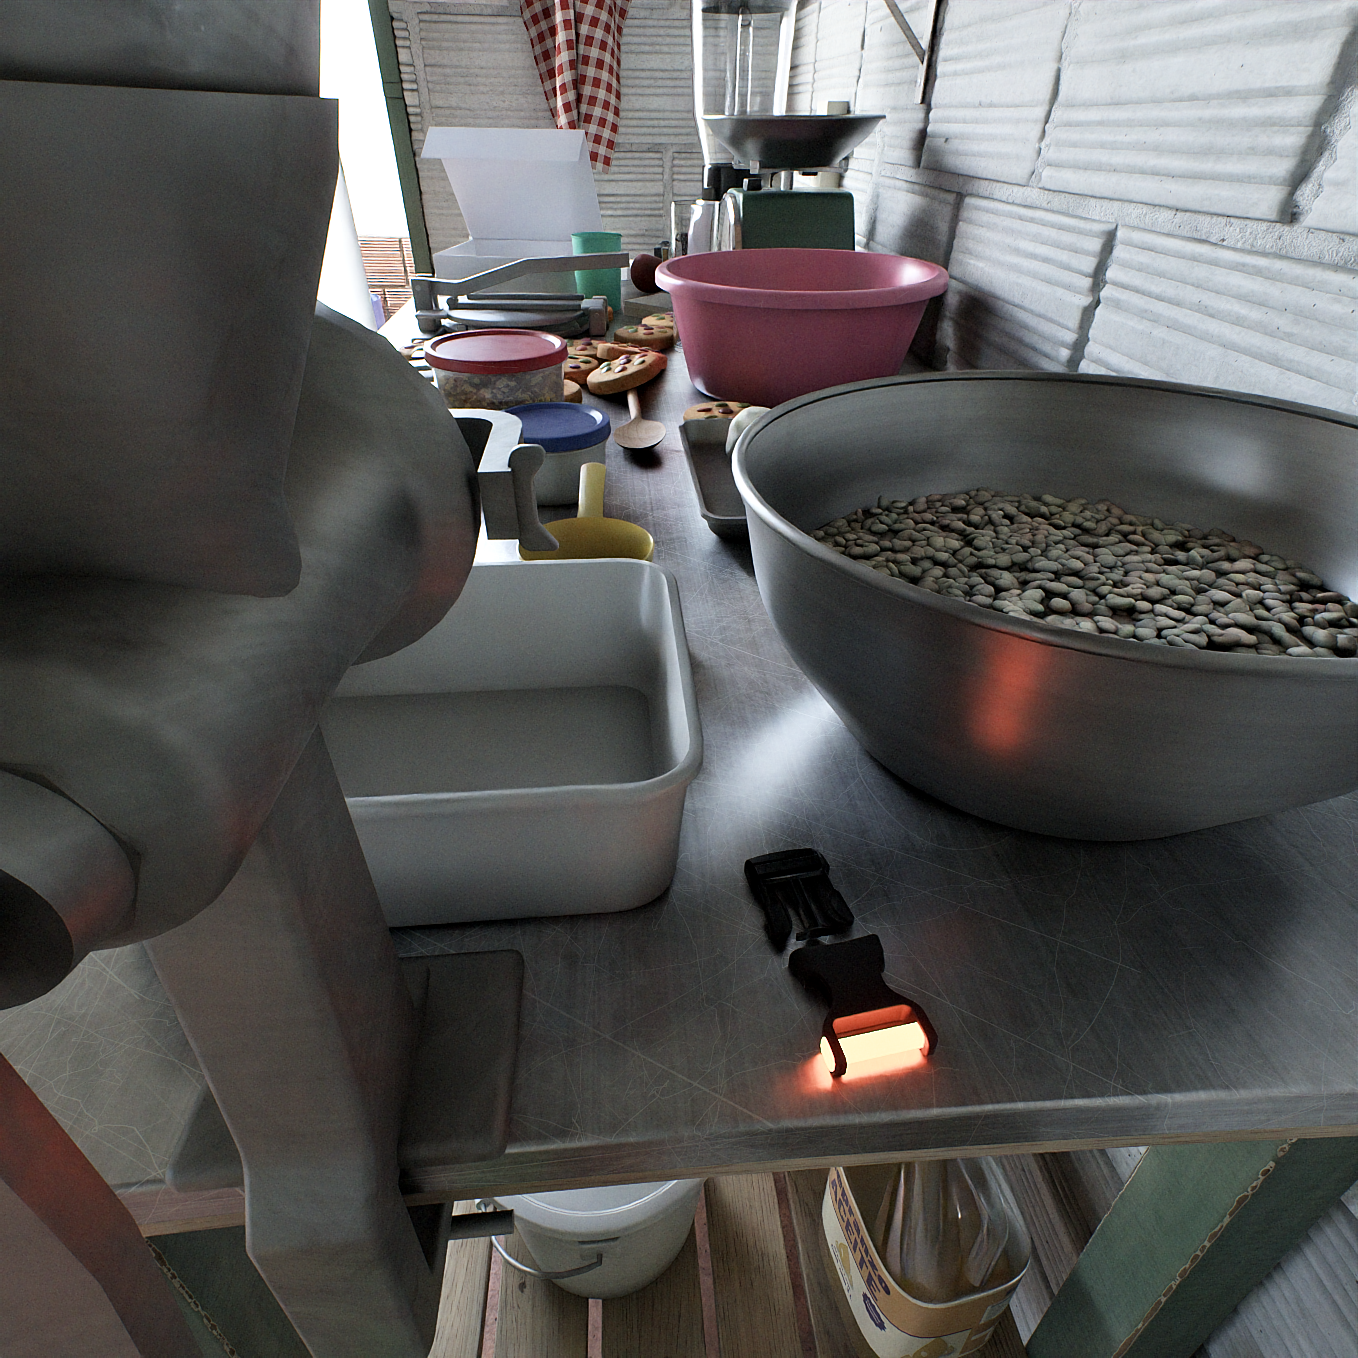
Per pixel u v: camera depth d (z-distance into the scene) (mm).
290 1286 216
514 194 1333
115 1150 237
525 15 1668
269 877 159
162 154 85
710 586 518
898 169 1098
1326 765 249
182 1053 260
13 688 98
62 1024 269
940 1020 269
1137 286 605
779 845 333
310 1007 178
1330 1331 486
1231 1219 451
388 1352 246
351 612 162
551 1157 240
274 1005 177
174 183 87
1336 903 312
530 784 357
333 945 183
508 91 1750
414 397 187
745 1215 767
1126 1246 543
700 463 698
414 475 191
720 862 325
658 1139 240
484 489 200
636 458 714
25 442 96
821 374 793
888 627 267
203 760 110
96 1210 111
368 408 183
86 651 104
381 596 178
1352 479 387
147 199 86
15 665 98
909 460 475
